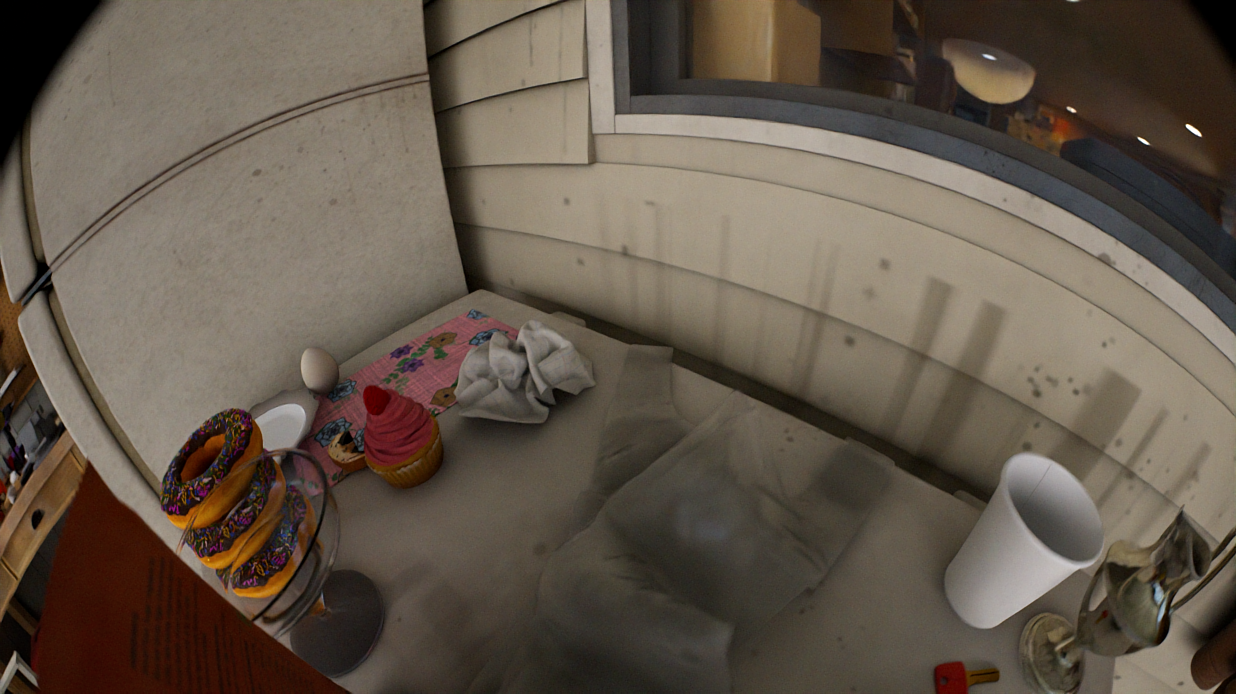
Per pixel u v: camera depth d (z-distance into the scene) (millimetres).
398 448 279
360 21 274
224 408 385
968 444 323
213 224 281
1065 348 221
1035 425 270
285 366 445
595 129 389
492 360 350
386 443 275
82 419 189
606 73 335
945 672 189
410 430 284
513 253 603
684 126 332
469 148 516
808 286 351
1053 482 185
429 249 553
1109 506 235
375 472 290
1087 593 147
